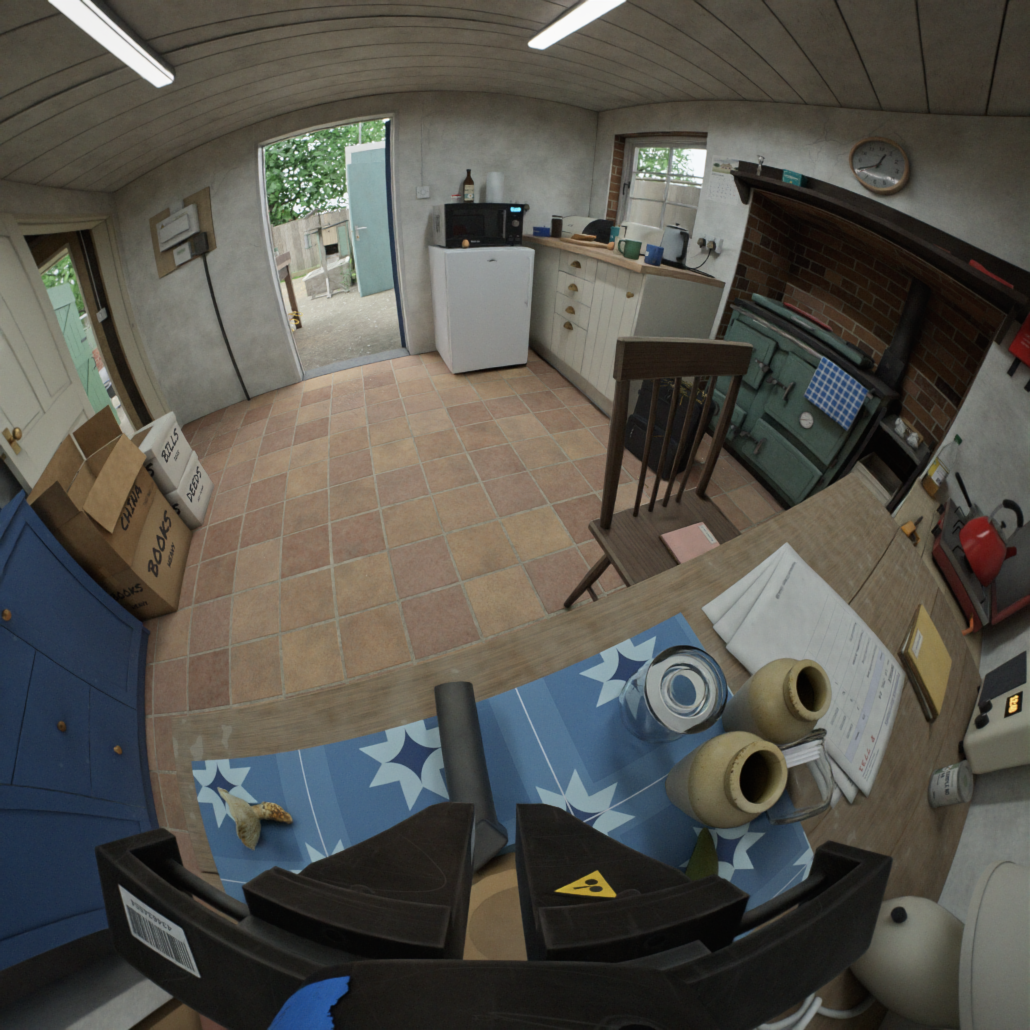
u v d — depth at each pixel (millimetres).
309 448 1678
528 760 239
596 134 1442
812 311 1303
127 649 714
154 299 1139
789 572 359
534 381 2199
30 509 291
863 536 415
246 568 1172
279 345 1948
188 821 141
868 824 131
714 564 373
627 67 521
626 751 243
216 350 1712
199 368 1720
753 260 1214
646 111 976
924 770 136
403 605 1131
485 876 144
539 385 2164
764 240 1118
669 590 349
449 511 1416
